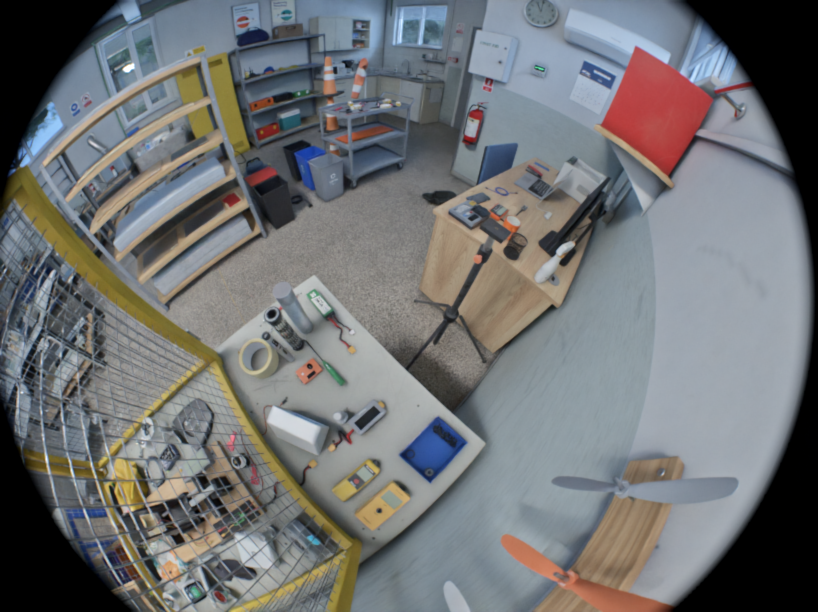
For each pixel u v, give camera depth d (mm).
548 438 325
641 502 78
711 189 159
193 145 1018
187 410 433
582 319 584
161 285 1303
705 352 113
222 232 1564
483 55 1304
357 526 371
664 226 332
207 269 1693
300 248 1874
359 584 252
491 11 967
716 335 104
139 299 273
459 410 1200
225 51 1623
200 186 1166
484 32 1114
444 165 2839
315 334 615
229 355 552
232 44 1601
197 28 986
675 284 225
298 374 541
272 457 402
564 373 465
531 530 172
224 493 325
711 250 148
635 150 379
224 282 1639
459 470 459
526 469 303
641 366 223
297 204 2190
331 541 341
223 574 189
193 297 1535
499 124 1844
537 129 1612
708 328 121
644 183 447
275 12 1544
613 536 74
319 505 389
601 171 1410
